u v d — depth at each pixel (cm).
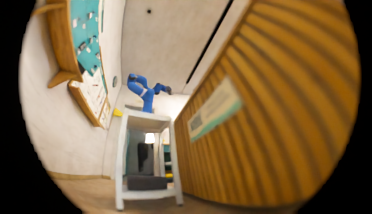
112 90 232.0
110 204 29.6
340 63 11.2
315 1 16.0
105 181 100.1
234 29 57.1
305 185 10.1
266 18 40.5
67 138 59.7
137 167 390.0
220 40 276.1
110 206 26.8
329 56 15.5
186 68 326.9
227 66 62.3
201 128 73.9
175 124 133.3
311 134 16.8
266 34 40.7
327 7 12.3
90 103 120.5
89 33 67.0
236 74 54.3
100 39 125.4
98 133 149.7
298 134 21.7
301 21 23.4
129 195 36.7
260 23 42.3
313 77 20.1
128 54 257.9
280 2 30.9
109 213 18.3
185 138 97.2
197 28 244.0
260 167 28.4
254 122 38.4
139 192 42.4
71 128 70.8
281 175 19.7
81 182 48.9
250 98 43.3
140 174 369.7
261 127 34.7
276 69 33.7
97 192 42.3
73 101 79.4
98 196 34.9
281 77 31.3
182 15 216.6
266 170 25.7
